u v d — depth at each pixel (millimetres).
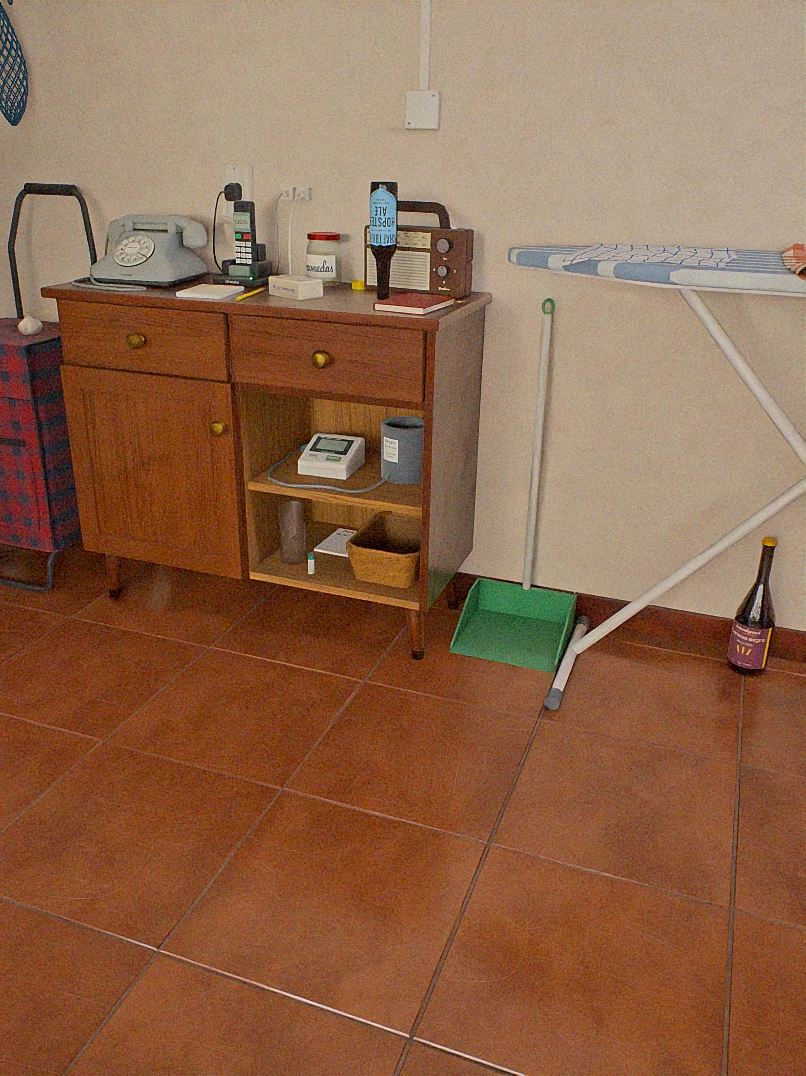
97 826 1519
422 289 1931
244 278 2000
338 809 1568
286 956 1283
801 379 1845
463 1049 1155
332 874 1428
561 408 2040
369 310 1750
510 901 1384
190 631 2129
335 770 1665
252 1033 1171
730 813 1576
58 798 1581
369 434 2206
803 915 1368
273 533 2152
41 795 1592
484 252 1974
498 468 2145
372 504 1905
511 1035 1175
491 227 1950
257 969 1262
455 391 1891
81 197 2201
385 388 1768
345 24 1903
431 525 1875
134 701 1859
